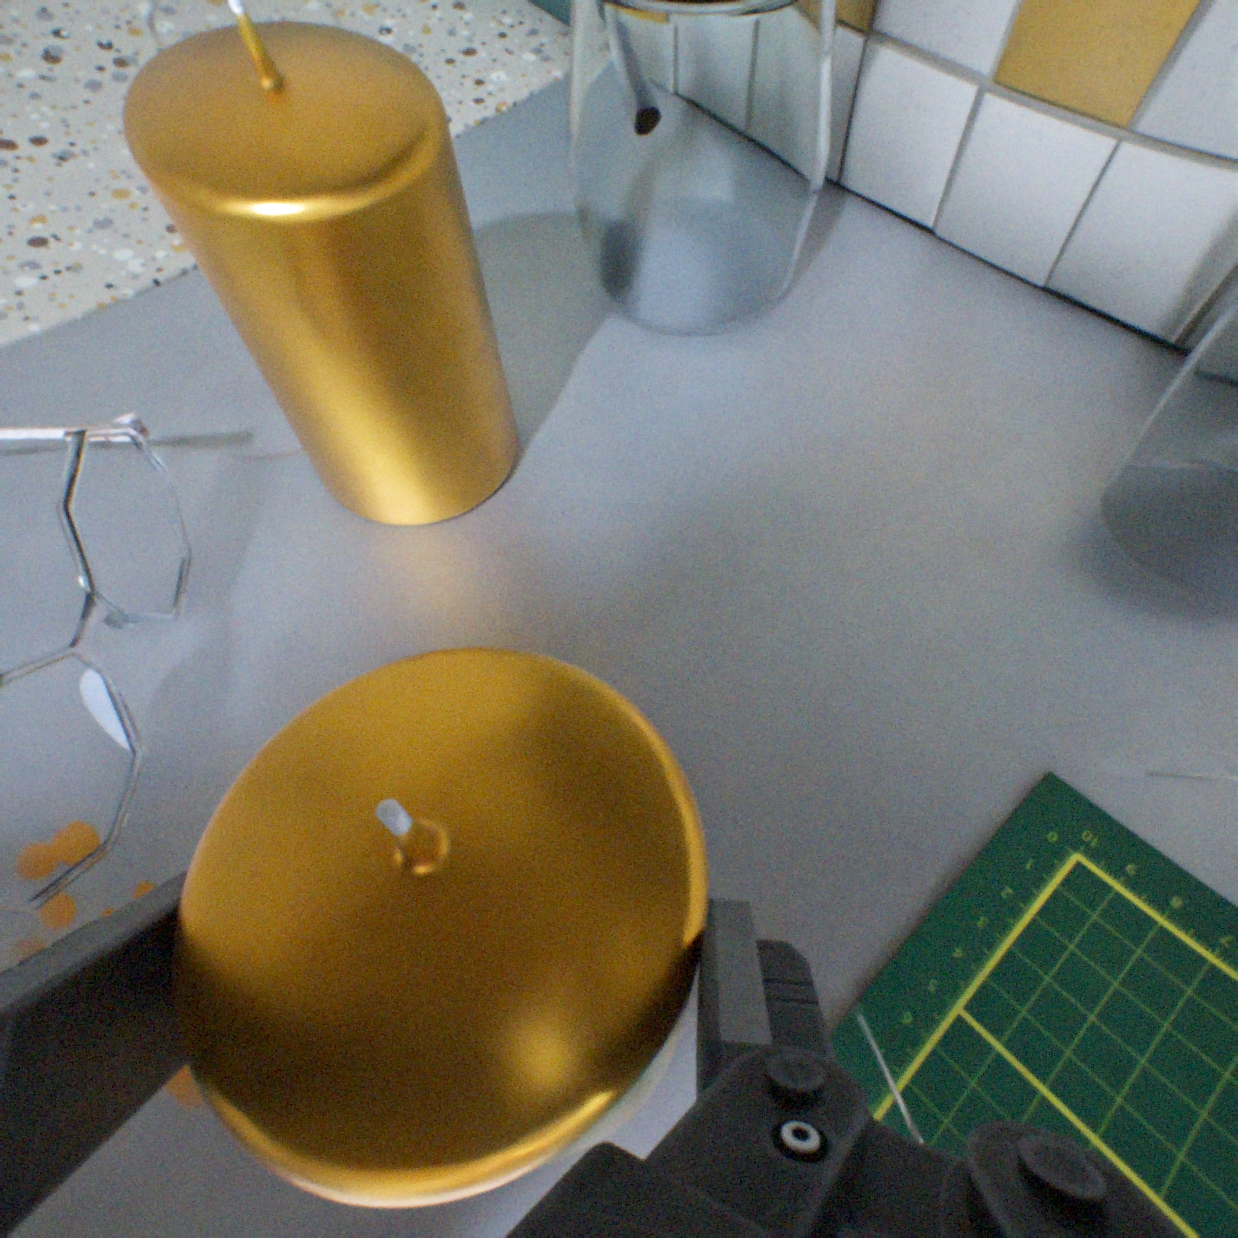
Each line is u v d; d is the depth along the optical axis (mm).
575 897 99
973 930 199
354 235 184
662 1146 64
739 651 242
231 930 100
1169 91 261
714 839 214
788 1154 64
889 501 269
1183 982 194
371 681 118
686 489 275
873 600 250
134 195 357
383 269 193
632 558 261
